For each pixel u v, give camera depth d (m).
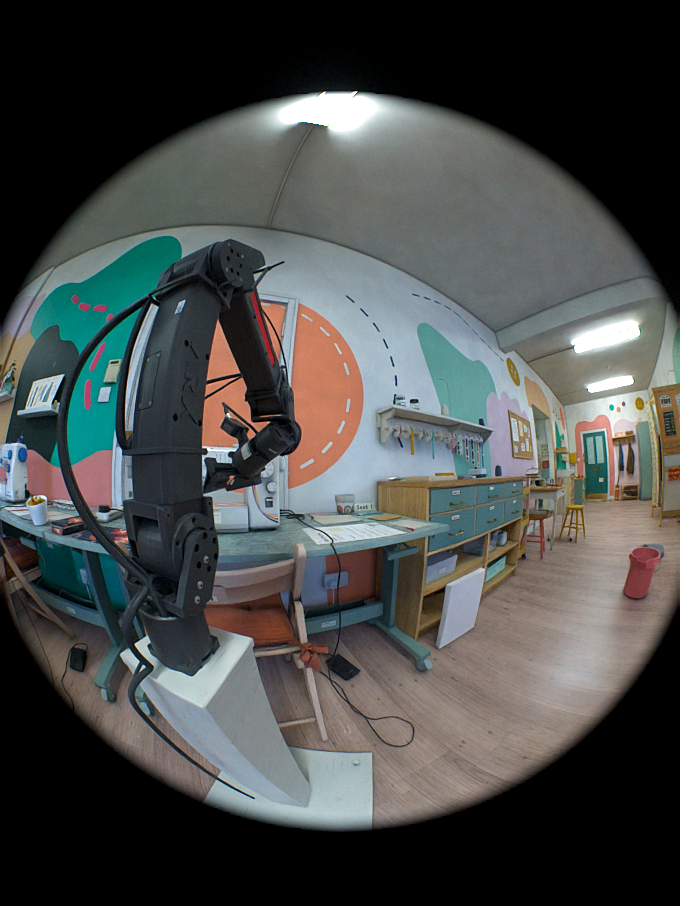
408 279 1.747
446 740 0.268
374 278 1.547
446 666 0.693
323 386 1.279
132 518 0.120
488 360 2.220
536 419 4.666
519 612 0.934
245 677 0.135
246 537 0.622
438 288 1.902
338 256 1.414
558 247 0.667
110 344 0.711
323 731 0.354
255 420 0.390
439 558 1.172
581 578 0.942
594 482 3.683
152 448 0.121
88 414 0.667
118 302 0.692
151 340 0.125
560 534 1.941
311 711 0.493
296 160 0.486
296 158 0.466
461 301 2.034
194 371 0.147
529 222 0.609
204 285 0.135
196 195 0.553
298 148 0.365
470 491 1.134
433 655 0.797
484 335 2.287
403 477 1.355
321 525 0.846
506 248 1.048
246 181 0.595
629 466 2.431
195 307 0.131
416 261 1.564
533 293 1.471
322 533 0.713
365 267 1.522
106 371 0.716
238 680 0.122
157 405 0.123
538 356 2.732
